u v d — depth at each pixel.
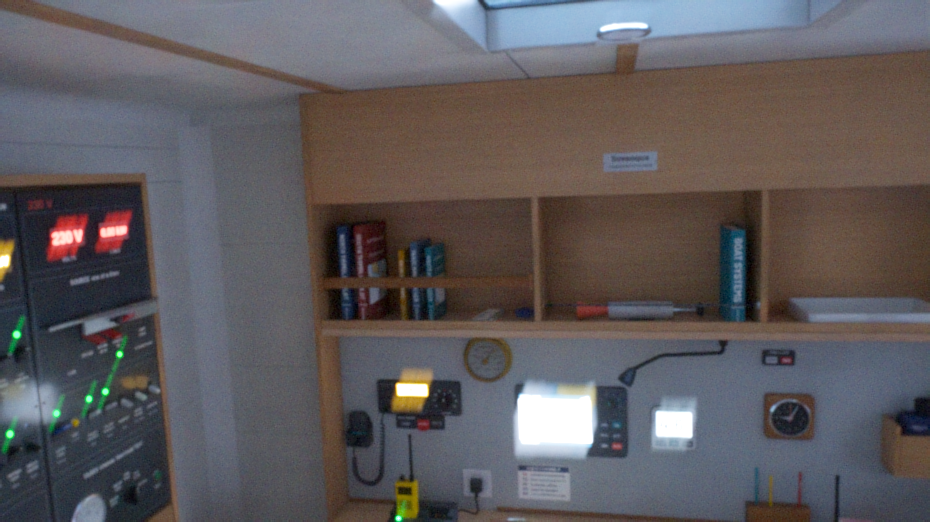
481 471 2.032
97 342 1.391
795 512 1.836
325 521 2.320
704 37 1.252
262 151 2.196
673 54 1.471
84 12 0.914
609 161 1.735
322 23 1.038
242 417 2.335
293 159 2.178
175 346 2.148
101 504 1.445
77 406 1.385
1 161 1.547
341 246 1.946
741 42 1.357
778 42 1.375
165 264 2.106
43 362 1.304
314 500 2.318
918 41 1.434
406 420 2.062
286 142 2.176
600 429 1.933
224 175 2.234
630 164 1.726
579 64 1.558
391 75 1.608
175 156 2.162
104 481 1.455
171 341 2.129
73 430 1.374
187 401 2.204
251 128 2.194
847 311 1.877
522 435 1.982
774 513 1.848
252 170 2.212
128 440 1.528
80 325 1.396
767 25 1.195
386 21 1.042
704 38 1.296
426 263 1.953
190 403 2.219
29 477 1.269
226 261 2.272
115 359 1.492
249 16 0.975
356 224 2.014
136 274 1.561
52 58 1.227
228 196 2.241
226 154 2.223
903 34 1.343
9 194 1.236
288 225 2.210
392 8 0.963
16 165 1.586
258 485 2.356
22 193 1.263
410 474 1.949
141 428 1.570
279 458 2.325
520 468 2.014
